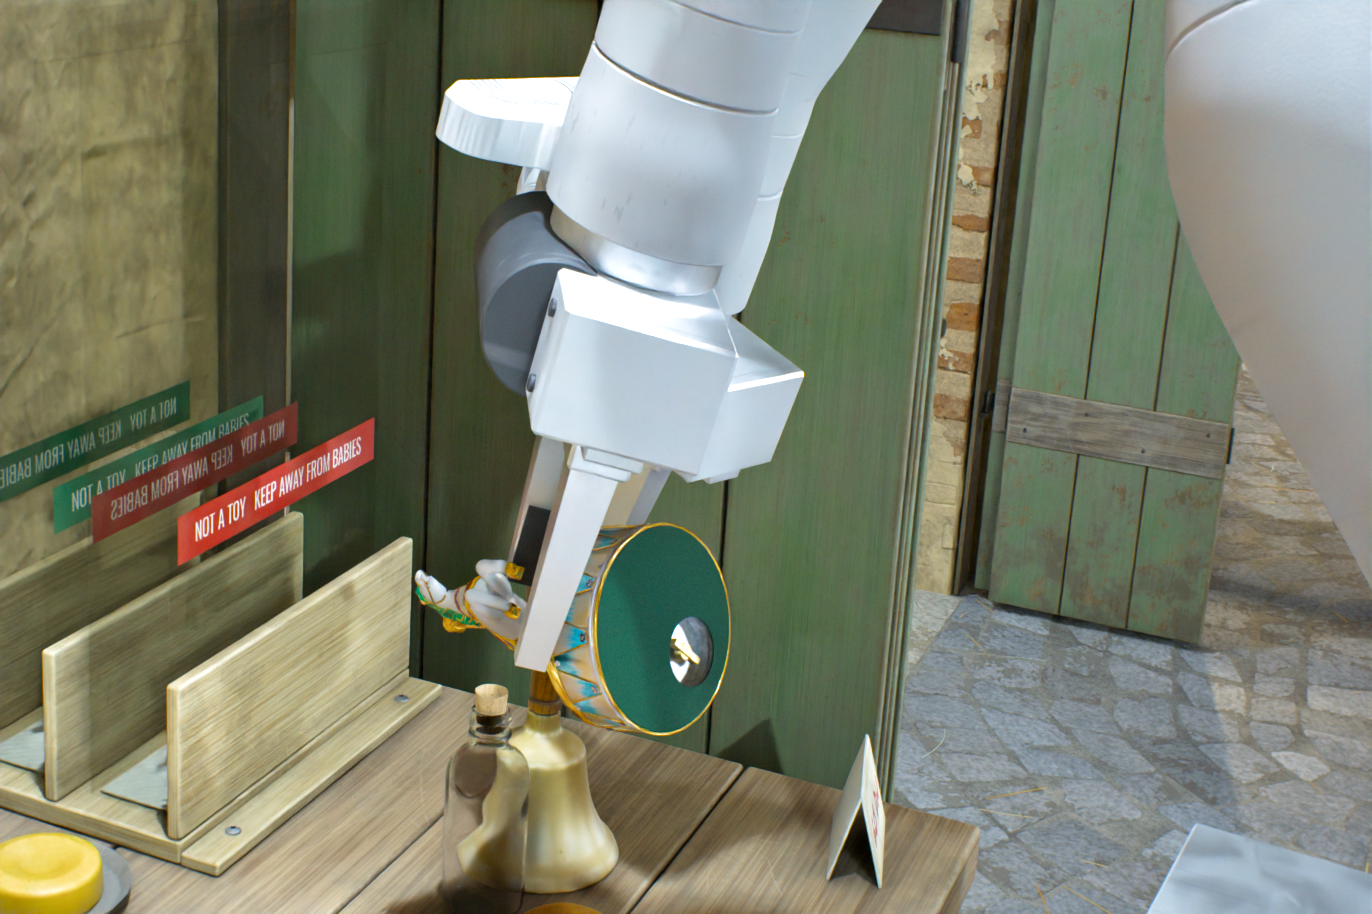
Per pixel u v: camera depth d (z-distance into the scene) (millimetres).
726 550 1173
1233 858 1090
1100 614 3530
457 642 1272
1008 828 2834
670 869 976
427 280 1223
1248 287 314
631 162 672
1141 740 3135
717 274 711
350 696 1087
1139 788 2975
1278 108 298
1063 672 3366
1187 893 1051
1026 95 3555
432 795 1033
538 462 782
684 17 655
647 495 908
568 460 699
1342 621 3660
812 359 1123
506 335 694
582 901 943
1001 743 3099
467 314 1215
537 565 737
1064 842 2805
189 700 936
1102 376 3433
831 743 1171
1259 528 4127
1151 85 3292
